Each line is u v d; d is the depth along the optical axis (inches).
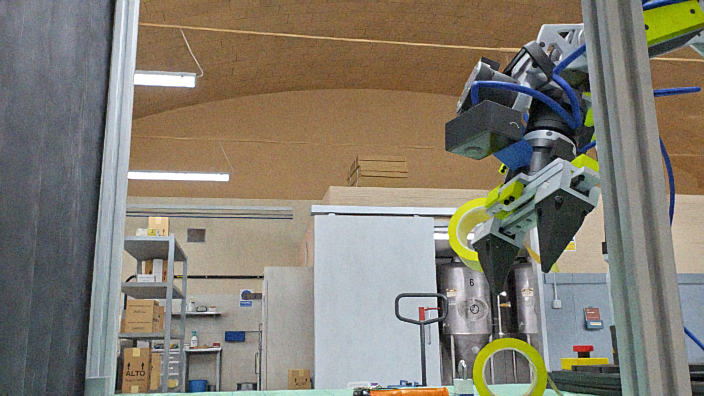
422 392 37.26
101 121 53.07
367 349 241.81
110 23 55.35
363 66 409.72
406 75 425.48
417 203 261.93
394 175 293.80
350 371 239.01
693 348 266.84
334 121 437.34
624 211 10.96
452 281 384.41
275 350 293.48
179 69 367.69
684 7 28.58
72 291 45.72
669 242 10.85
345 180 429.20
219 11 317.52
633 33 11.70
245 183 418.02
